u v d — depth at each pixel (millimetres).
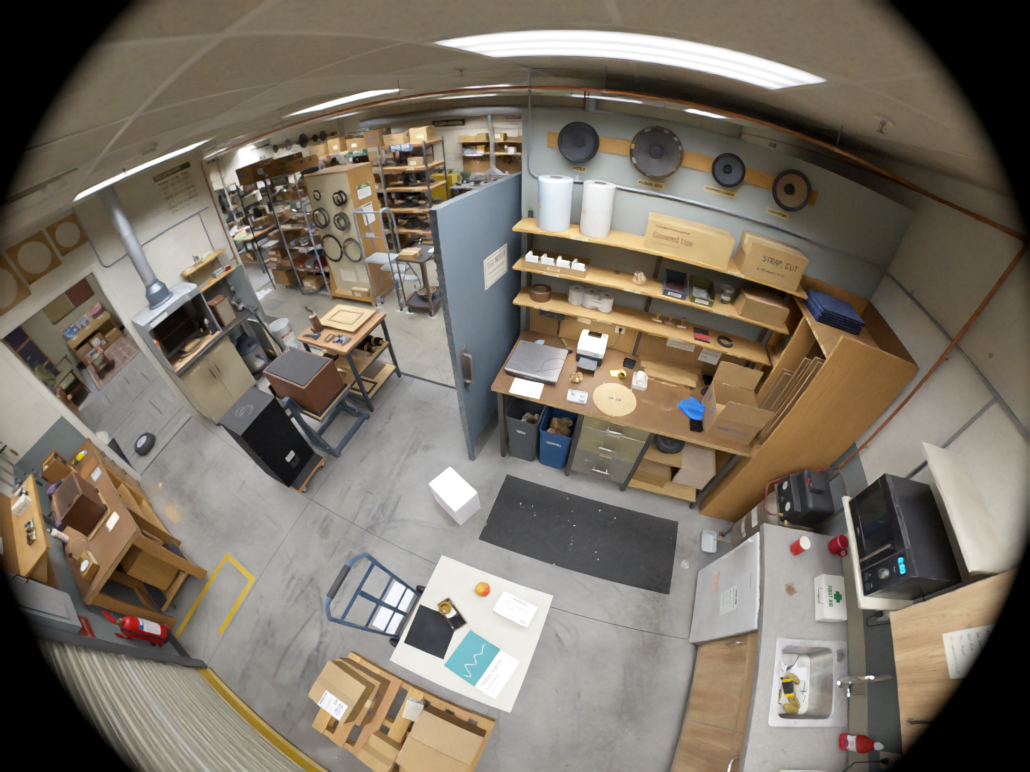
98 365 3761
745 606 1311
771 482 1789
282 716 1315
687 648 1716
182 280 2653
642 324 2060
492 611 1405
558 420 2684
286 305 4856
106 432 2874
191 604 1724
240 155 6509
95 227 1549
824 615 1000
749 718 822
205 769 618
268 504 2478
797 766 597
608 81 1823
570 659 1753
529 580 2154
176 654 1326
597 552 2280
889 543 733
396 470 2791
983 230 571
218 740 840
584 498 2602
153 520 2038
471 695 1118
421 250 3981
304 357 2581
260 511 2422
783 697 922
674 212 1708
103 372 3840
